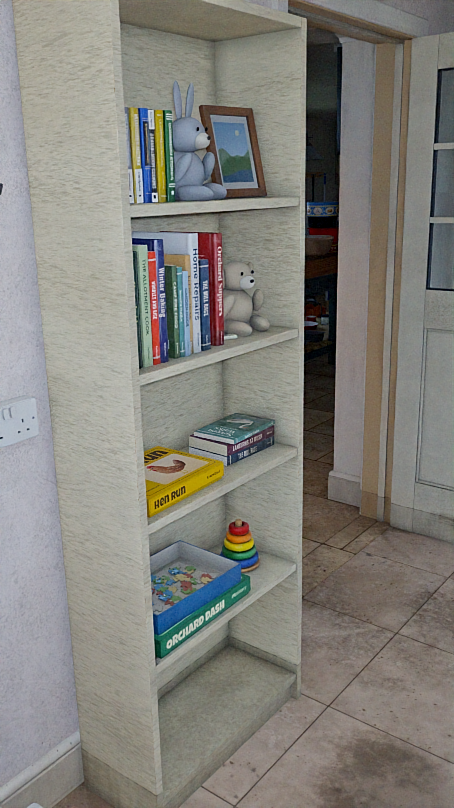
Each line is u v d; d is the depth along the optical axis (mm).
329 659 2370
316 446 4280
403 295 2958
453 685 2235
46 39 1349
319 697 2197
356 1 2343
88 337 1471
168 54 1711
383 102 2869
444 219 2787
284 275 1863
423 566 2925
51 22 1331
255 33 1731
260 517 2104
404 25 2623
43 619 1729
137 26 1624
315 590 2772
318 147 10109
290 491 2015
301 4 2165
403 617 2588
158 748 1679
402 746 1999
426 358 2975
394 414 3160
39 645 1732
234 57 1803
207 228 1917
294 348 1896
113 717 1734
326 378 5751
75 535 1656
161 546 1973
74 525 1649
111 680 1703
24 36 1382
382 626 2539
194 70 1787
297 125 1742
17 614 1665
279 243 1849
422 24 2721
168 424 1917
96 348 1464
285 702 2173
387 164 2918
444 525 3088
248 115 1790
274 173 1811
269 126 1788
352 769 1925
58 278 1485
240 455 1879
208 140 1580
